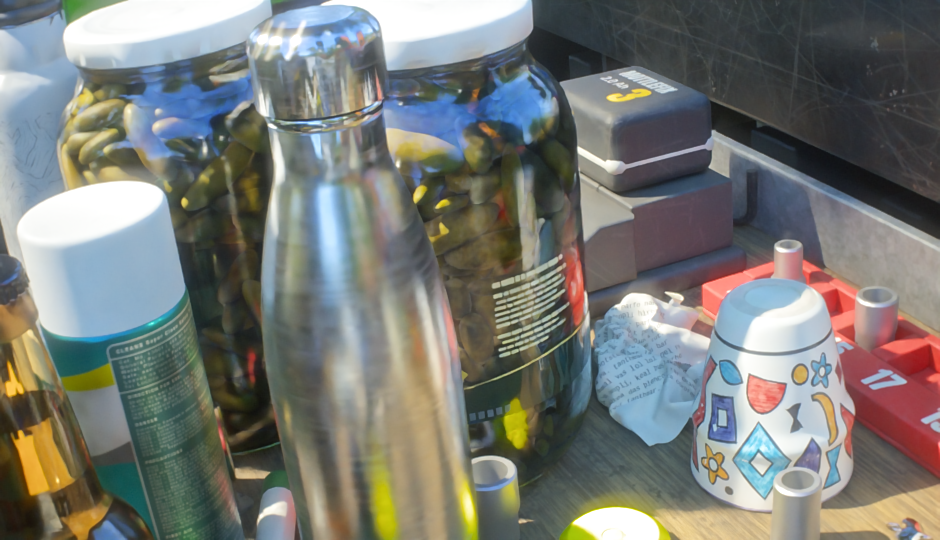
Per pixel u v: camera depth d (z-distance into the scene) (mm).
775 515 512
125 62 548
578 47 1810
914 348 629
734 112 1988
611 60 1025
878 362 620
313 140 392
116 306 451
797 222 785
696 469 575
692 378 647
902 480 558
